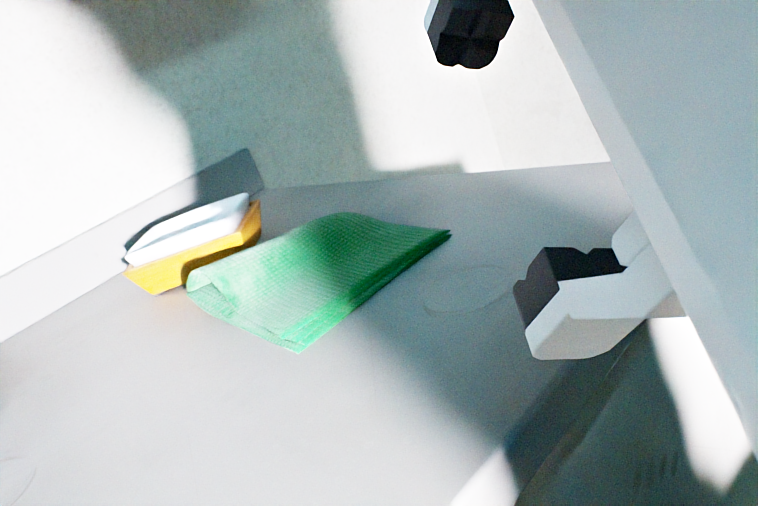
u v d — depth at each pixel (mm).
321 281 499
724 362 70
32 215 725
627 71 85
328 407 352
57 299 719
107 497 351
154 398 438
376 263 493
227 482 324
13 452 441
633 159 84
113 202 785
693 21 75
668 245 79
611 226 424
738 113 69
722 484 516
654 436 428
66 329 645
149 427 404
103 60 772
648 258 92
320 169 1000
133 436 401
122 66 788
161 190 826
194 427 384
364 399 347
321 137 999
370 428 322
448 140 1202
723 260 70
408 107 1128
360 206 663
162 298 625
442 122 1189
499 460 275
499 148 1302
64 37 742
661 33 80
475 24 169
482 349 349
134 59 798
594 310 105
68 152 749
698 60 74
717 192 71
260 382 405
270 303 494
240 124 902
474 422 298
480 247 468
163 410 417
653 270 91
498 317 373
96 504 348
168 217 804
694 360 470
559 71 1132
